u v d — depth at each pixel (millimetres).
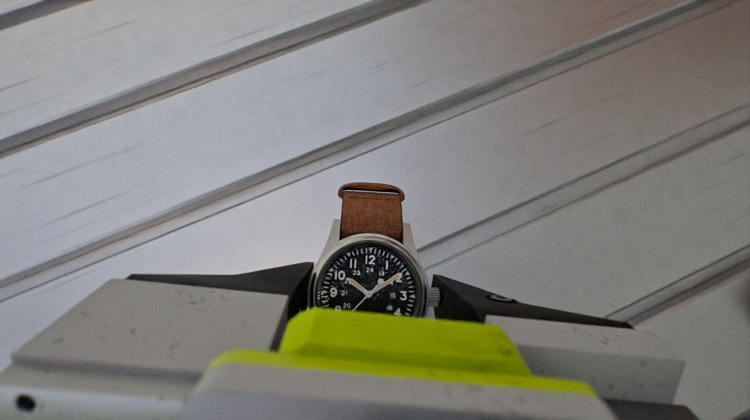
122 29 209
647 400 90
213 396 51
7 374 65
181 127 201
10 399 63
